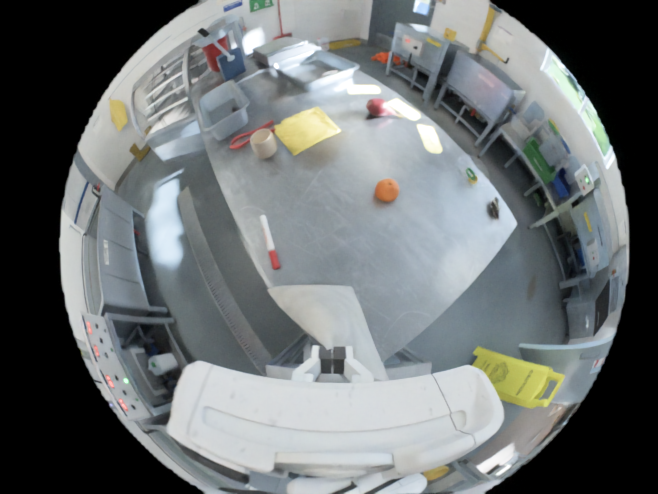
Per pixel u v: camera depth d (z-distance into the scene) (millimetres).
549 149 854
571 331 1076
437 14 861
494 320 1333
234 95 627
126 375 356
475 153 1708
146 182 1566
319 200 544
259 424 73
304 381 117
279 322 1313
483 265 515
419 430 72
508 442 827
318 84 635
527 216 1573
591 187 492
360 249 517
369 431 76
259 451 52
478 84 1112
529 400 465
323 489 131
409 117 632
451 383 101
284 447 61
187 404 64
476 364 1139
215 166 568
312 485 142
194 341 1230
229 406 78
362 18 1708
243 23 987
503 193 1613
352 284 497
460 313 1350
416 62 1461
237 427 66
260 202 539
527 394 521
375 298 490
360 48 2227
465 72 1115
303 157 575
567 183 1041
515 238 1506
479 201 562
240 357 1234
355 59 2085
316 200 543
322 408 90
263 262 502
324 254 511
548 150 872
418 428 74
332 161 573
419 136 611
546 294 1379
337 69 708
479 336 1304
